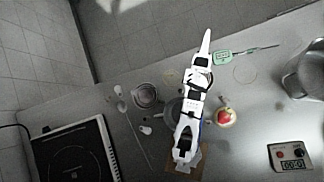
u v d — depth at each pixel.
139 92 0.826
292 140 0.783
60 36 1.549
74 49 1.669
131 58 1.812
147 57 1.786
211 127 0.835
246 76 0.818
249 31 0.821
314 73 0.773
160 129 0.872
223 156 0.824
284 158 0.758
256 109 0.808
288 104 0.789
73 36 1.722
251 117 0.810
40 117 0.973
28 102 1.089
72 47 1.652
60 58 1.460
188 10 1.735
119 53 1.833
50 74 1.311
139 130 0.889
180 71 0.864
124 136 0.900
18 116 0.993
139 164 0.884
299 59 0.655
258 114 0.806
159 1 1.781
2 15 1.128
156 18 1.782
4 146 0.907
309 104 0.777
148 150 0.879
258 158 0.802
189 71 0.594
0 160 0.876
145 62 1.788
